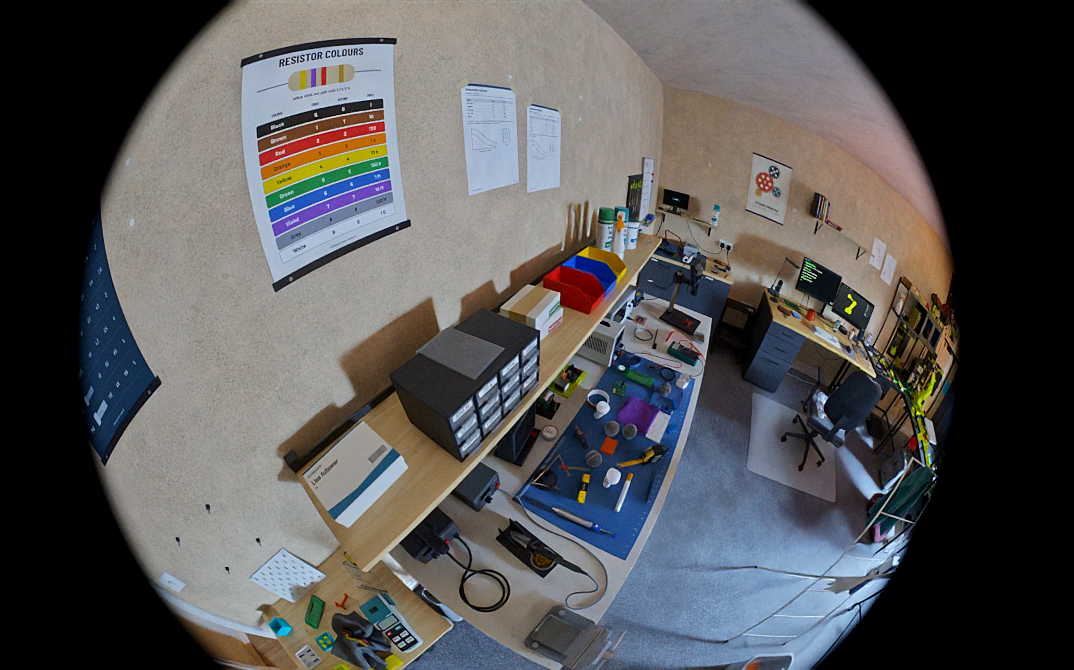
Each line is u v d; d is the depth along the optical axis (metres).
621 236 1.025
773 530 1.081
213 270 0.250
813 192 1.349
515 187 0.789
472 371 0.478
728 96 1.357
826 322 1.683
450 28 0.361
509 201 0.793
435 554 0.587
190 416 0.241
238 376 0.333
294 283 0.394
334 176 0.376
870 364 1.149
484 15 0.389
